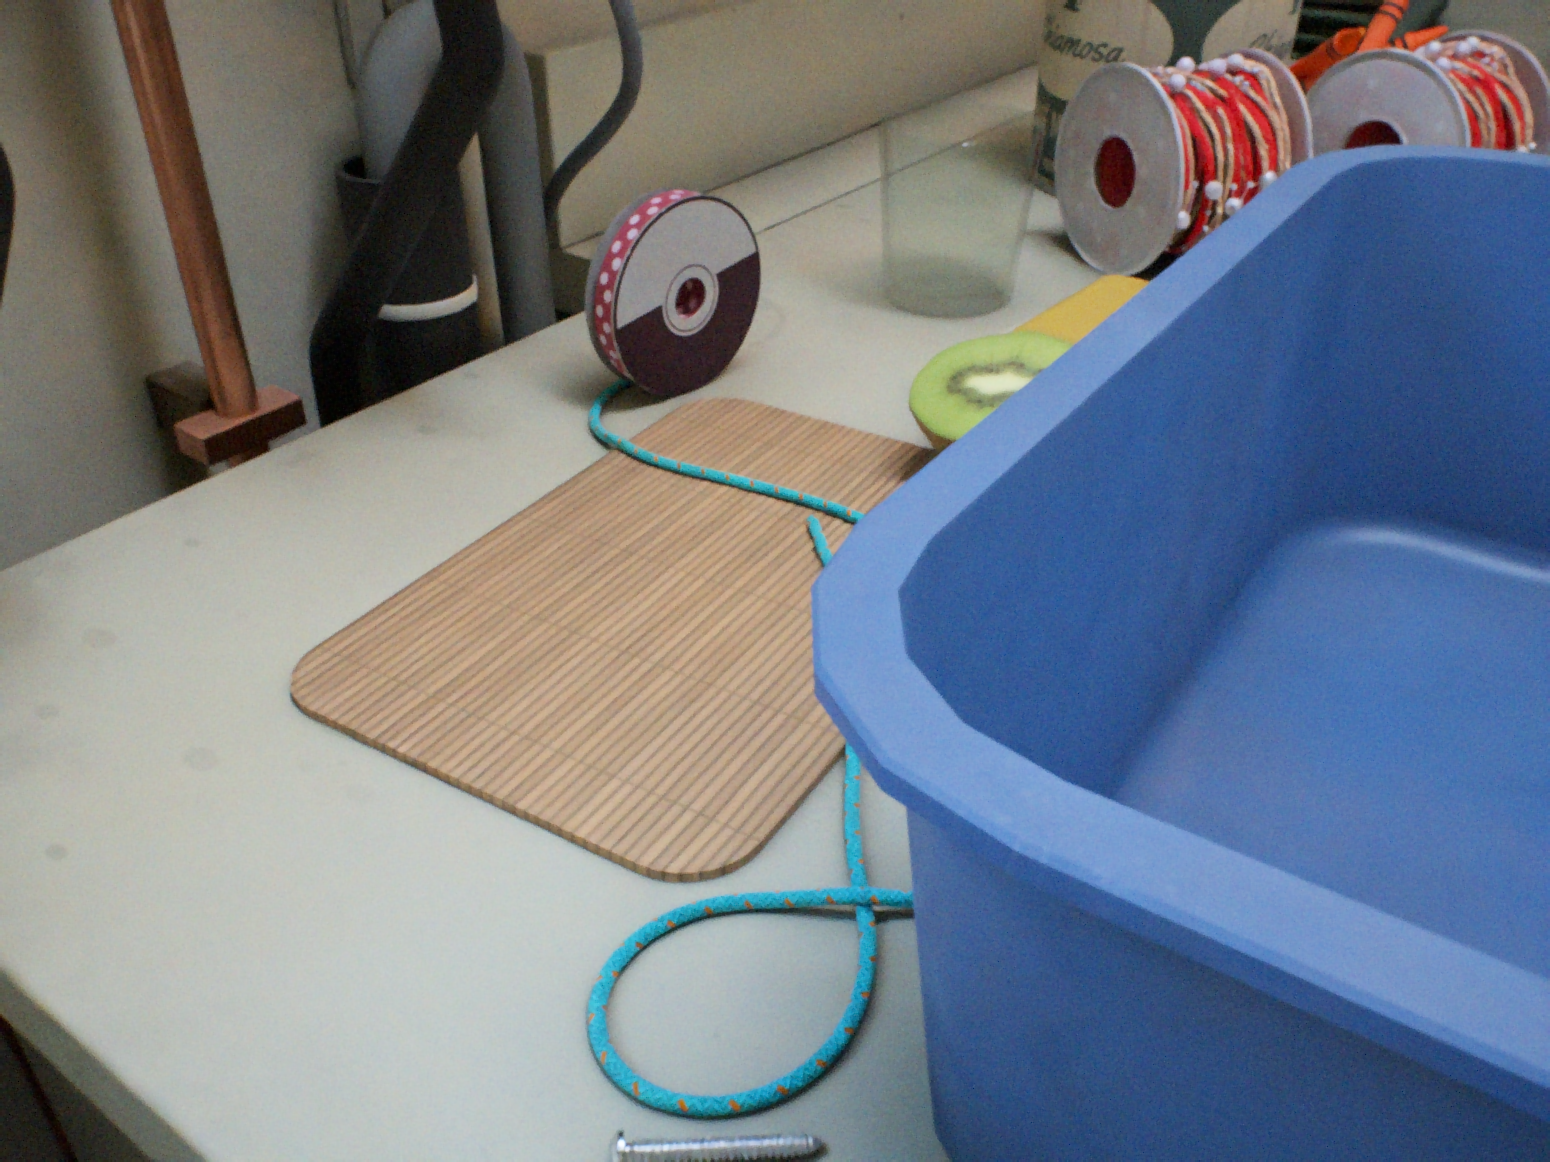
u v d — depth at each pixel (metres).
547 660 0.359
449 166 0.425
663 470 0.449
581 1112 0.247
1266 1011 0.151
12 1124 0.574
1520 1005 0.125
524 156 0.556
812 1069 0.250
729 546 0.408
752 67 0.714
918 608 0.194
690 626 0.372
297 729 0.340
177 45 0.474
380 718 0.339
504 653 0.362
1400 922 0.134
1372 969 0.129
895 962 0.276
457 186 0.521
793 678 0.352
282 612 0.385
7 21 0.426
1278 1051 0.153
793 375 0.521
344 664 0.358
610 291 0.464
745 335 0.517
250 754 0.332
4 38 0.427
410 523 0.427
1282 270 0.326
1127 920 0.139
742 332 0.515
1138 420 0.262
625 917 0.287
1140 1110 0.175
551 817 0.308
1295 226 0.326
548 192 0.574
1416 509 0.407
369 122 0.500
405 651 0.363
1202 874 0.139
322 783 0.323
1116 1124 0.180
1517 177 0.359
